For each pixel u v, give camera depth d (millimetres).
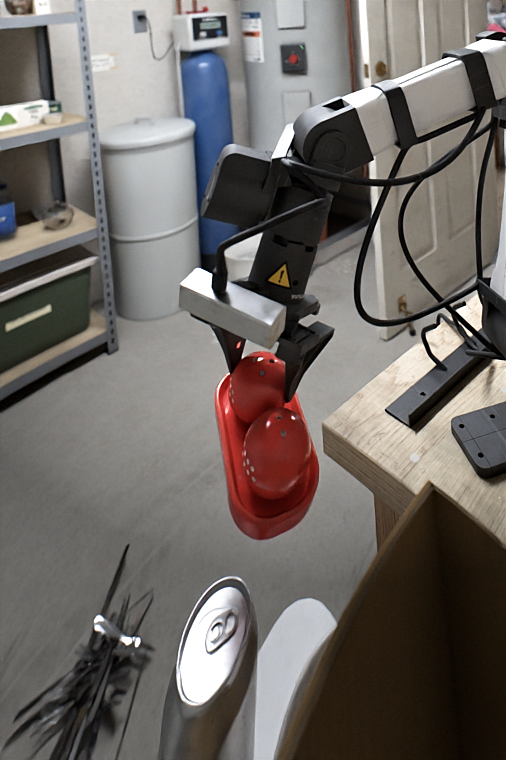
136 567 1521
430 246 2457
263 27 2877
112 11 2745
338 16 2972
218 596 544
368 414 697
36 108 2196
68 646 1444
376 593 401
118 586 1499
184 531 1567
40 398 2094
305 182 520
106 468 1773
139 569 1516
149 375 2143
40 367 2110
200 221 2856
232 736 503
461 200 2616
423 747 431
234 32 3252
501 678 428
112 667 1393
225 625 526
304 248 547
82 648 1416
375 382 751
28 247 2095
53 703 1383
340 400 1944
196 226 2661
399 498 611
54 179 2548
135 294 2493
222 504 1614
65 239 2158
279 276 537
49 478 1784
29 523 1682
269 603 1412
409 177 508
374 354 2174
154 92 2904
